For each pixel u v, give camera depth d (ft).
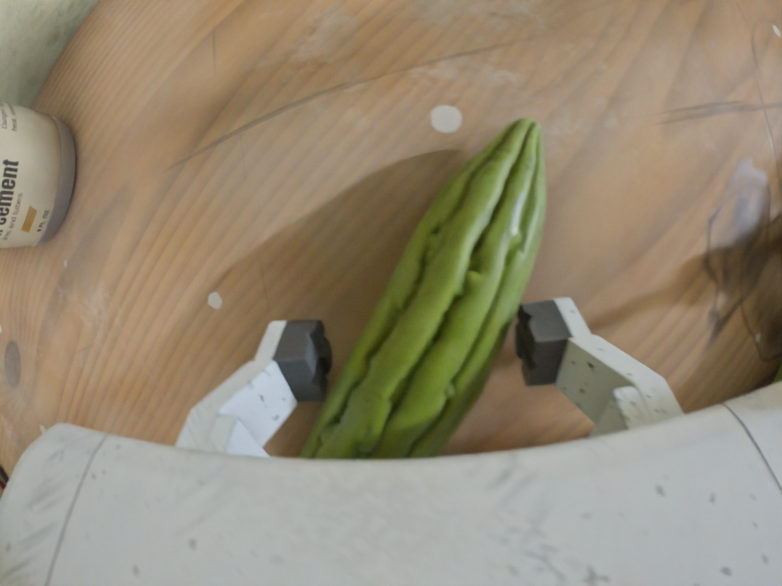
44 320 0.424
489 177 0.264
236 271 0.386
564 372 0.260
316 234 0.375
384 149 0.361
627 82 0.330
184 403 0.413
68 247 0.404
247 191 0.375
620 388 0.194
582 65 0.333
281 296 0.386
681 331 0.358
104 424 0.434
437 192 0.362
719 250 0.343
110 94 0.373
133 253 0.395
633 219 0.349
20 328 0.434
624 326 0.363
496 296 0.260
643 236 0.351
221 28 0.354
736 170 0.327
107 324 0.410
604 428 0.202
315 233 0.375
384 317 0.269
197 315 0.396
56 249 0.406
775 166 0.318
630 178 0.344
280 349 0.274
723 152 0.327
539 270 0.364
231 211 0.379
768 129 0.312
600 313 0.364
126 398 0.422
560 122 0.344
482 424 0.387
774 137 0.312
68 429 0.178
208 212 0.381
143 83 0.368
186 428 0.208
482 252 0.253
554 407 0.379
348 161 0.365
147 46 0.361
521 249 0.264
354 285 0.379
